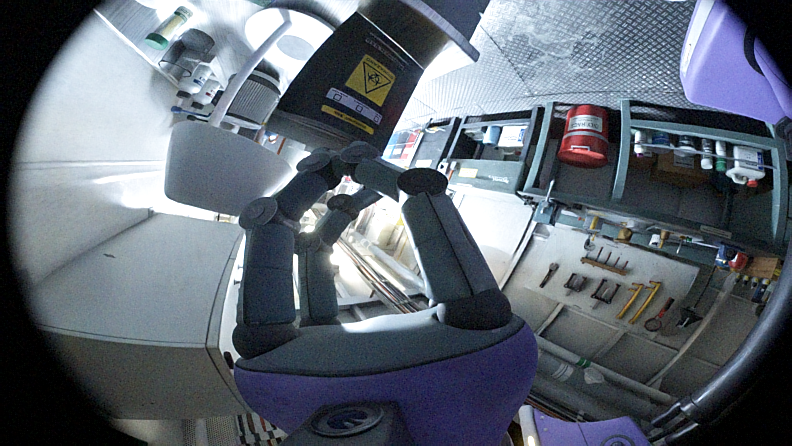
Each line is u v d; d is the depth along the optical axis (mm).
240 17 96
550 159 1487
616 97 626
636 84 454
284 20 115
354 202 105
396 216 2415
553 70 679
